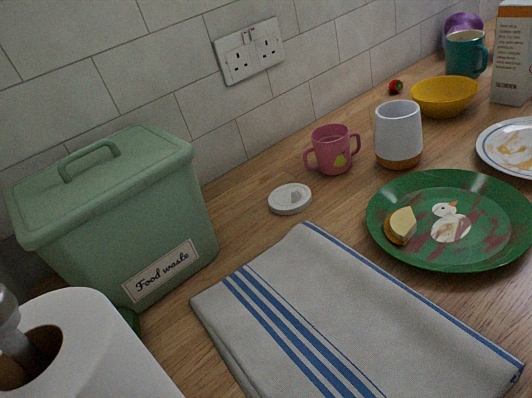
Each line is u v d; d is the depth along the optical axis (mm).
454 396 351
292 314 469
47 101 557
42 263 641
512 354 376
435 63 995
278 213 641
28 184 508
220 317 489
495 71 728
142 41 603
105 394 201
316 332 441
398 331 417
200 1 633
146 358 246
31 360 208
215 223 665
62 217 415
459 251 488
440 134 721
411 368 383
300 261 537
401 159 631
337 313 455
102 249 455
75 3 533
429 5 975
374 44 910
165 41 624
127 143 540
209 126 731
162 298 551
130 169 470
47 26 524
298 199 639
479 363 360
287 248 564
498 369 350
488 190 556
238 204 694
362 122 831
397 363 390
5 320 185
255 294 509
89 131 607
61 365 201
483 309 421
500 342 388
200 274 572
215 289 532
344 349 416
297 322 458
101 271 466
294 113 844
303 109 855
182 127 699
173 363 460
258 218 647
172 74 651
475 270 441
